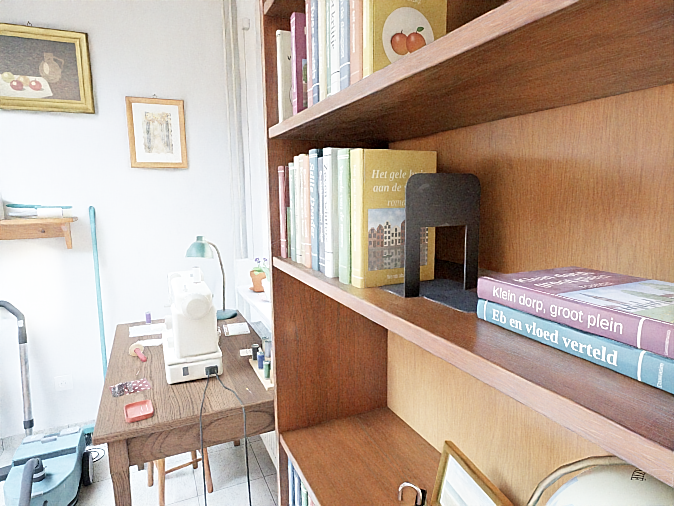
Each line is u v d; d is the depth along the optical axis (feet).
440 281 2.150
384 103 1.834
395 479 2.761
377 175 2.004
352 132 2.726
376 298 1.850
